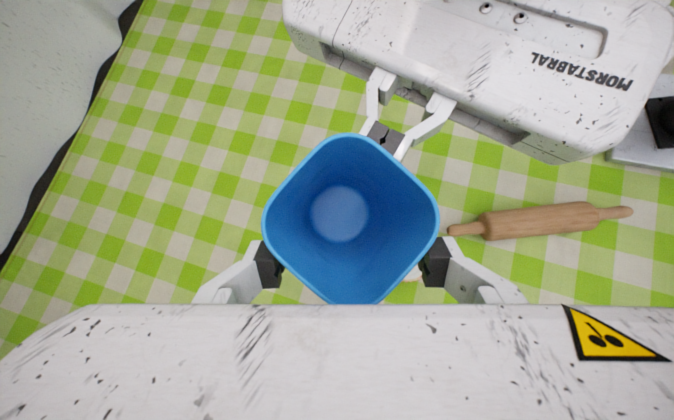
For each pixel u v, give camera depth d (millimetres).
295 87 495
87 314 87
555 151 143
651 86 126
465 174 425
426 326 75
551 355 66
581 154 134
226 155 480
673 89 404
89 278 459
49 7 462
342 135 111
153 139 506
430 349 69
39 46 463
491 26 144
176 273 443
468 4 147
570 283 375
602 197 395
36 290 465
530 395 59
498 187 414
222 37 540
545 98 133
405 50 150
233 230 448
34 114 468
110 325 83
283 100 491
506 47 139
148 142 505
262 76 508
